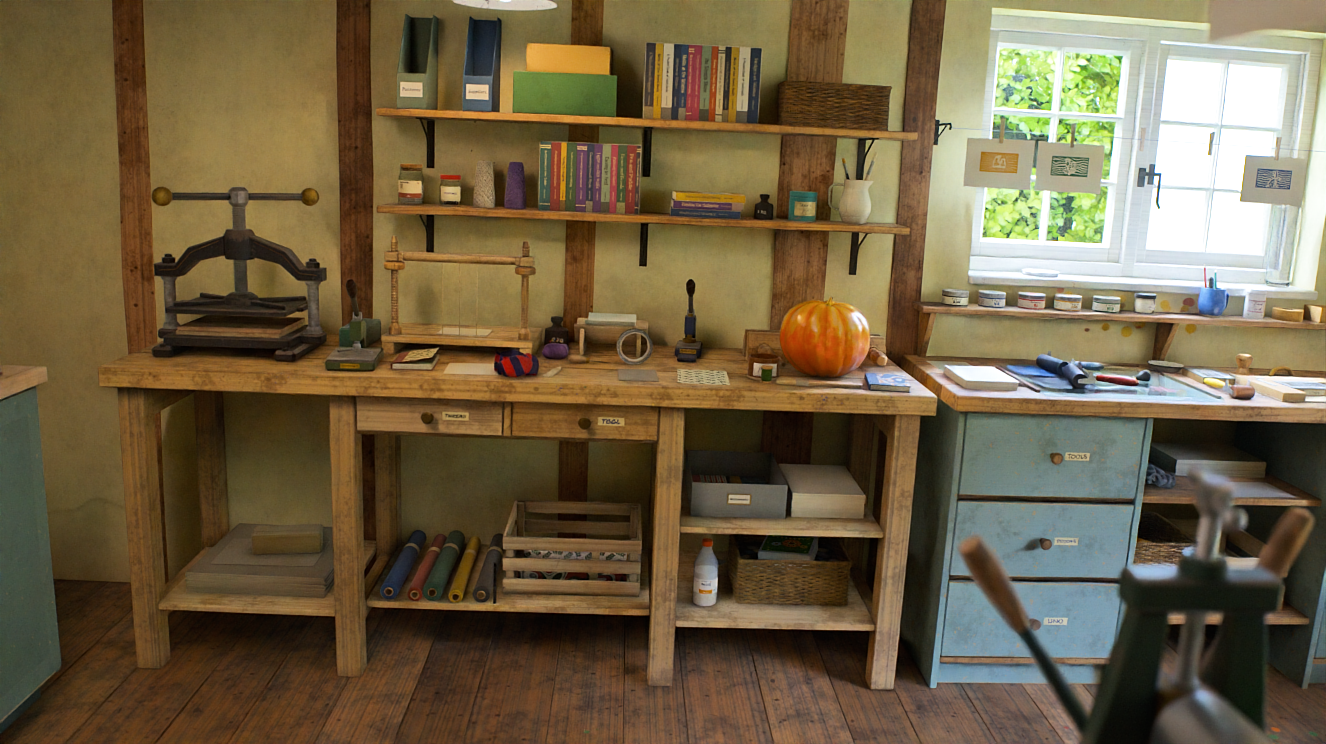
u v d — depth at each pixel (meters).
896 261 3.373
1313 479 3.094
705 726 2.791
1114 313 3.330
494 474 3.473
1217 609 1.008
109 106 3.192
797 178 3.309
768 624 2.980
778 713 2.873
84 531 3.460
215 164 3.240
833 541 3.339
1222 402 2.901
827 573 3.086
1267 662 3.274
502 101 3.236
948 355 3.450
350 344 3.097
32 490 2.549
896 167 3.322
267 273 3.314
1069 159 3.177
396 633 3.244
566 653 3.169
